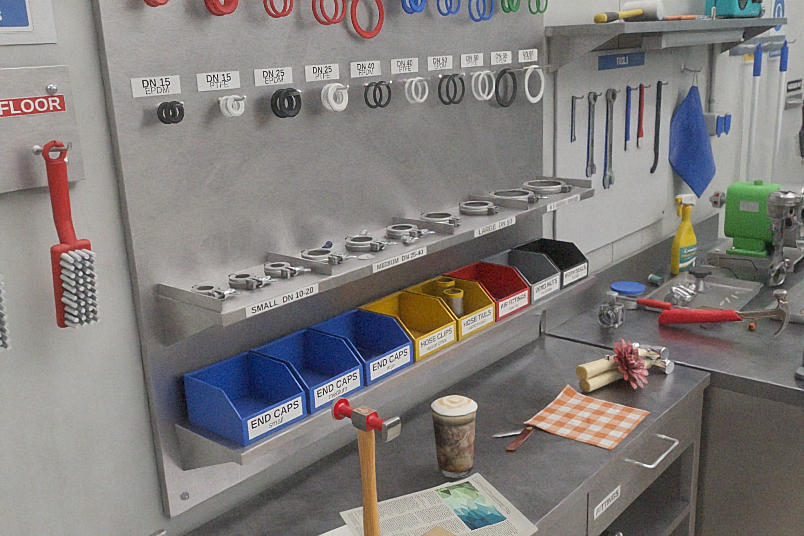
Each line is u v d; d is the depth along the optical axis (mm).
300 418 1353
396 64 1642
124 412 1309
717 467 2048
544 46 2094
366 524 1138
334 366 1500
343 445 1728
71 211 1191
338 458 1641
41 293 1175
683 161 2815
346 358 1474
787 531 1969
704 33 2419
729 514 2058
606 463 1580
